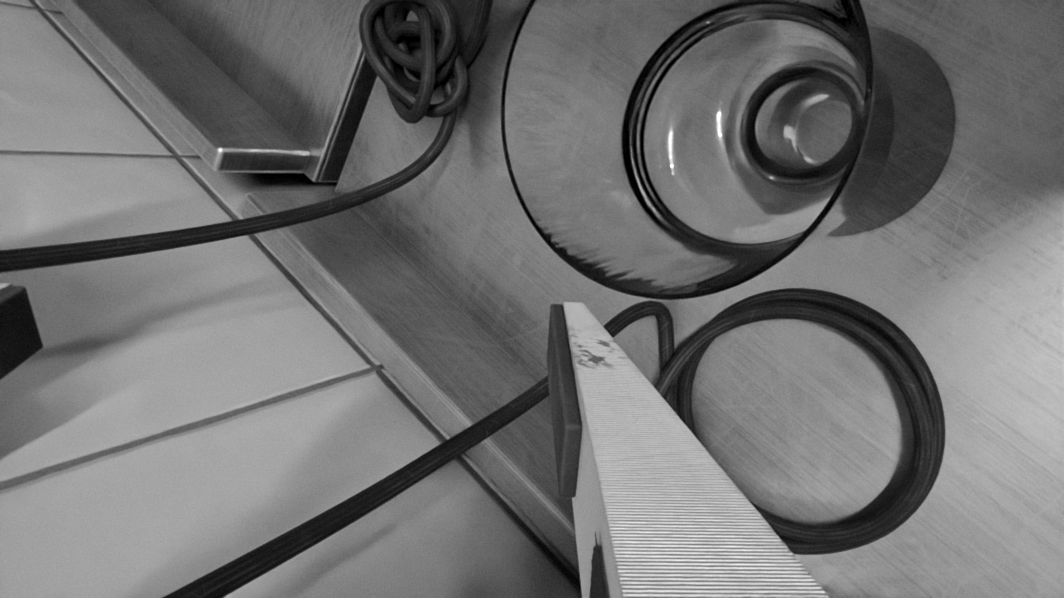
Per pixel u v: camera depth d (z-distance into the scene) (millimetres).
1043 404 223
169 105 384
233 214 382
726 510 58
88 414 238
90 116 395
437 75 322
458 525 276
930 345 239
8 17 445
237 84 443
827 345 259
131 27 436
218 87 425
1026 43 212
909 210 237
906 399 236
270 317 326
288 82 414
